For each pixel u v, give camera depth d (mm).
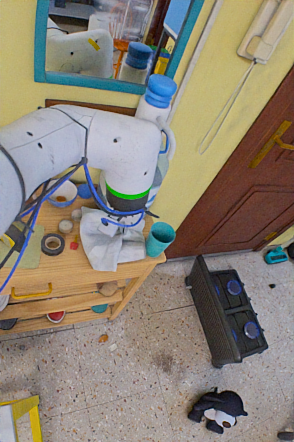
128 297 1043
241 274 1847
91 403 1112
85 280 728
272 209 1410
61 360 1181
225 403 1054
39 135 296
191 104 672
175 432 1137
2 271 577
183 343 1418
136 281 887
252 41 511
